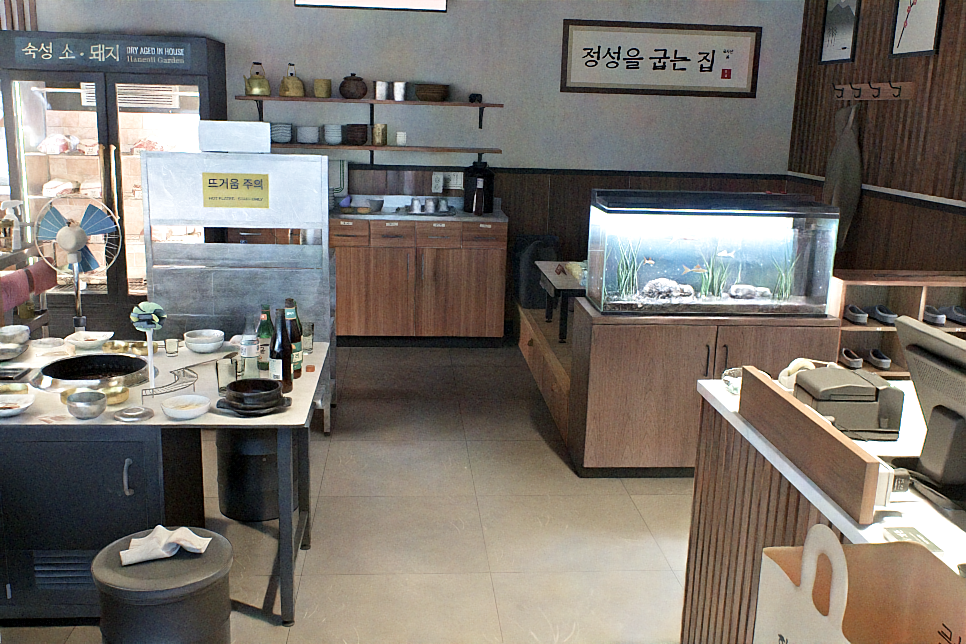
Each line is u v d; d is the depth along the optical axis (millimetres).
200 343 3196
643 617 2990
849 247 5622
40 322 4545
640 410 3993
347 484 3960
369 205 6166
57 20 5960
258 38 6086
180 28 6032
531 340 5665
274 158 4208
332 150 6289
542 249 6150
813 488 1732
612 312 3923
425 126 6304
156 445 2721
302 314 4385
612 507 3811
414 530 3551
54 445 2695
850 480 1612
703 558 2392
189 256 4306
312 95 6196
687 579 2530
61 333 5786
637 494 3948
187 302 4327
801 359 2366
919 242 4893
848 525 1593
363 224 5947
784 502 1892
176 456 2905
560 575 3243
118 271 5713
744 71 6391
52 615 2815
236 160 4200
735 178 6555
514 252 6269
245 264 4335
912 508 1655
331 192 5974
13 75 5407
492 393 5277
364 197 6358
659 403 3993
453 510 3737
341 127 6122
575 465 4221
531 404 5102
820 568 1065
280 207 4264
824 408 1972
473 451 4382
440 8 5916
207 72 5494
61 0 5935
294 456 3639
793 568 1060
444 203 6207
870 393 1969
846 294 4382
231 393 2571
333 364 4891
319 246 4345
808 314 3998
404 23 6140
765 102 6458
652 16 6263
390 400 5097
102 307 5772
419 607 3009
